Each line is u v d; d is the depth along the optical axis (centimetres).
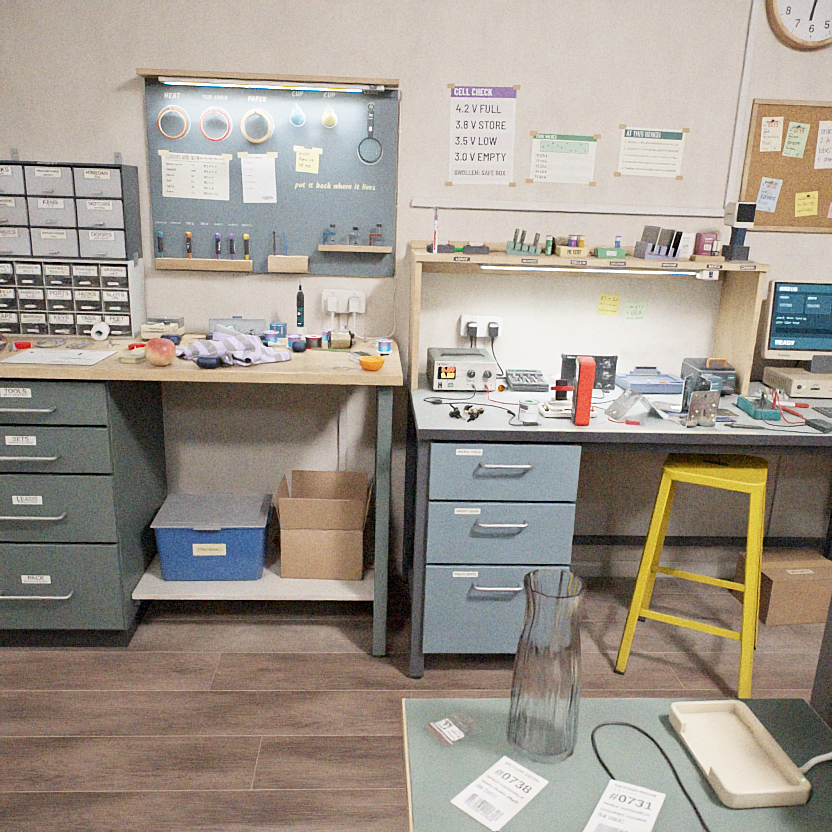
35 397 209.7
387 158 249.6
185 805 178.9
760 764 86.2
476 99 247.6
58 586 225.2
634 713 95.6
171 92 241.2
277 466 278.3
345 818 176.7
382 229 255.6
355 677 228.6
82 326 250.5
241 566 244.1
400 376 209.9
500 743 89.5
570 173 255.3
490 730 91.6
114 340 244.4
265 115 241.4
